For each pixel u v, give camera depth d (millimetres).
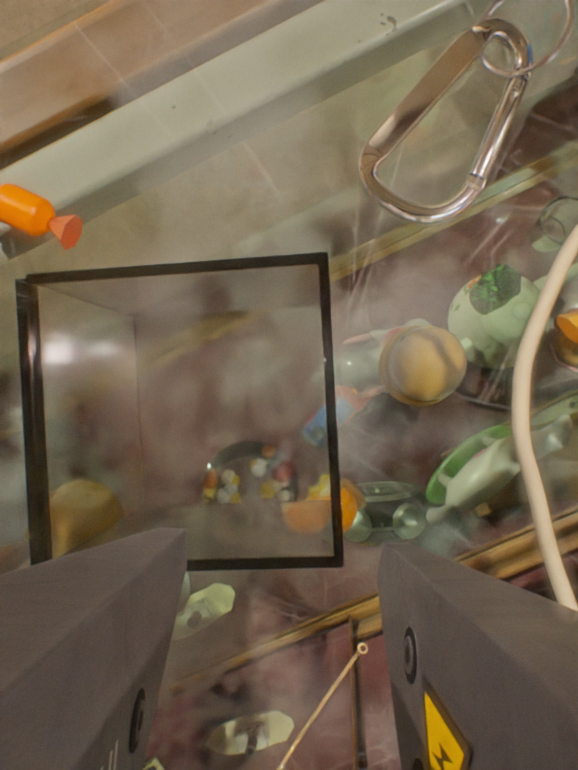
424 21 228
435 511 554
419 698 85
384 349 433
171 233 1199
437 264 844
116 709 71
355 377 546
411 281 847
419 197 1153
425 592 86
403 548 112
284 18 237
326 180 1170
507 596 78
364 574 858
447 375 363
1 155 241
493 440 565
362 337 545
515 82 202
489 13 206
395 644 103
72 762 56
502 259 835
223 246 1190
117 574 76
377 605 859
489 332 721
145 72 232
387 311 851
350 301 856
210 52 237
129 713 79
